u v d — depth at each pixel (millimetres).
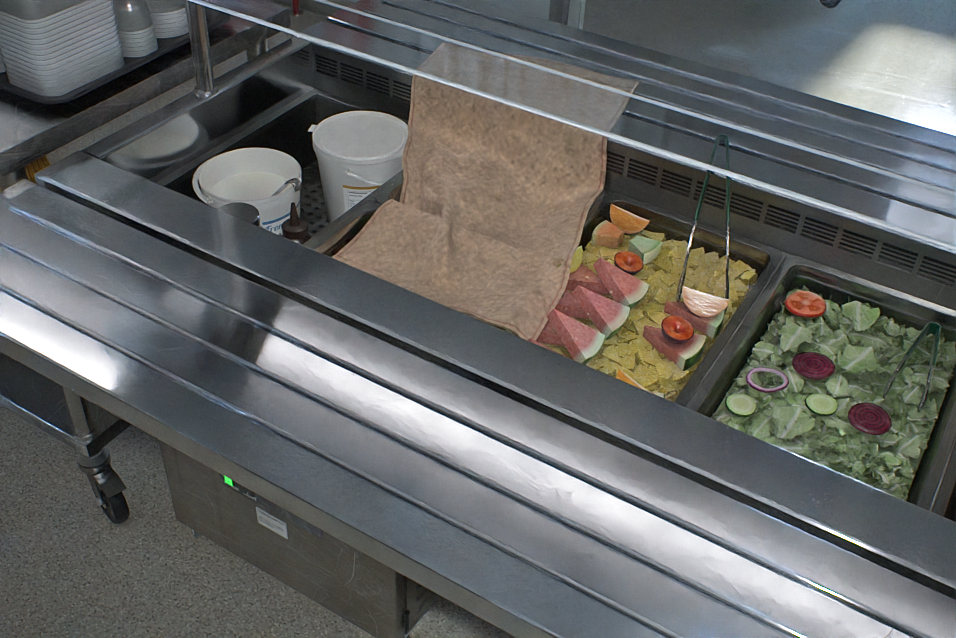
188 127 1806
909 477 1374
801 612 1040
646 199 1791
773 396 1475
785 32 4221
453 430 1217
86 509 2188
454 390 1269
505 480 1160
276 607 2019
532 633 1027
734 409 1429
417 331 1353
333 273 1443
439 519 1114
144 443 2339
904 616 1040
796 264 1668
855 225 1607
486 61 1967
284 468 1162
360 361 1304
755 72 3925
